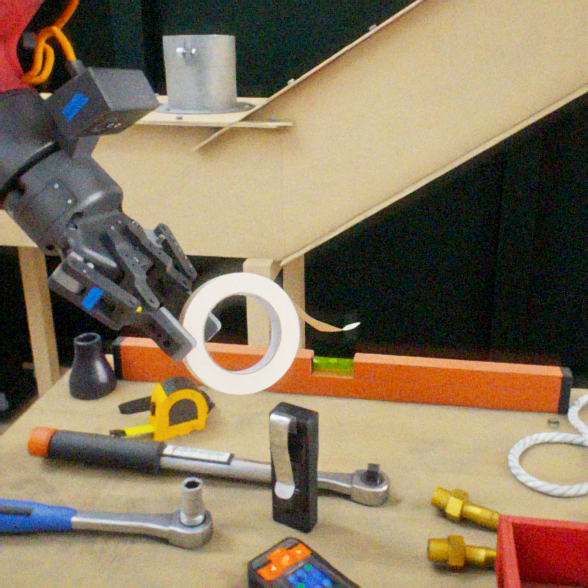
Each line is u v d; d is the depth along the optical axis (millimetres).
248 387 534
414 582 630
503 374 889
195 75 1542
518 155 2176
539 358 2447
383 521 705
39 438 777
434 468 787
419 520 707
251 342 1575
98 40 2321
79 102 479
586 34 1321
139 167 1527
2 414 2286
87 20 2306
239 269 2503
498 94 1377
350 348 2537
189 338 507
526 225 2239
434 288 2422
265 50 2255
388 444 831
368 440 838
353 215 1494
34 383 2476
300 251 1514
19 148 501
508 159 2184
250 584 614
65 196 502
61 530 675
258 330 1563
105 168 1539
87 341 939
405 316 2469
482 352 2470
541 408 896
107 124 500
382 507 725
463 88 1383
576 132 2198
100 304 494
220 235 1550
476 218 2326
